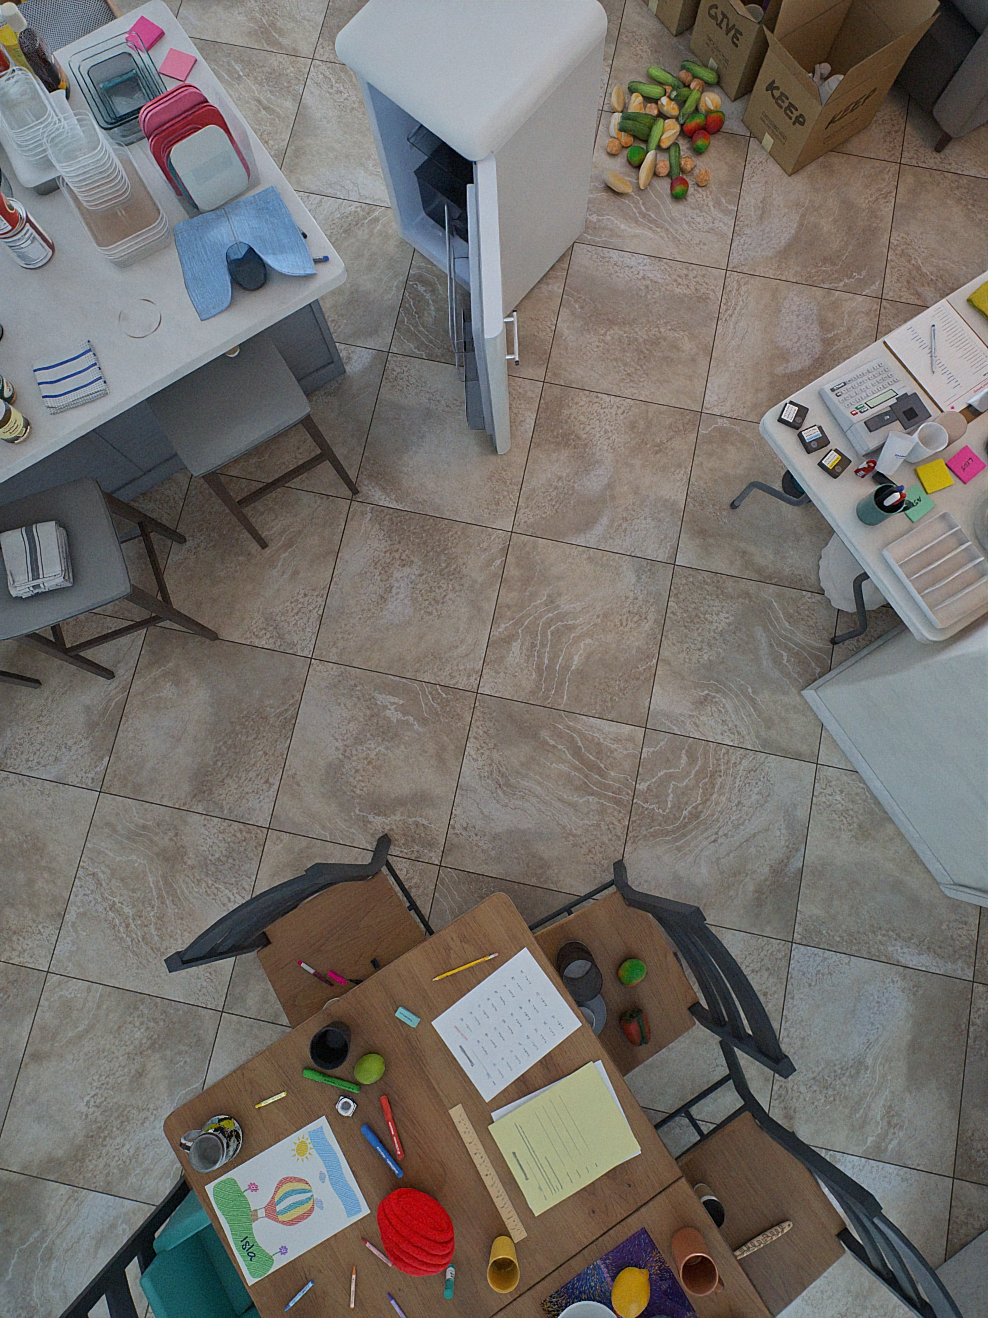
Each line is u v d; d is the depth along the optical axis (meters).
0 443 1.766
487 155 1.983
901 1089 2.372
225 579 2.652
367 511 2.691
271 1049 1.688
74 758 2.552
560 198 2.478
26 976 2.438
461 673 2.594
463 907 2.468
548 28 1.955
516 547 2.667
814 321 2.805
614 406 2.753
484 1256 1.619
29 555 1.965
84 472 2.442
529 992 1.705
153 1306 1.608
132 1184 2.336
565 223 2.640
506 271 2.533
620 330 2.802
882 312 2.810
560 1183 1.637
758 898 2.469
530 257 2.606
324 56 3.002
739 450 2.723
